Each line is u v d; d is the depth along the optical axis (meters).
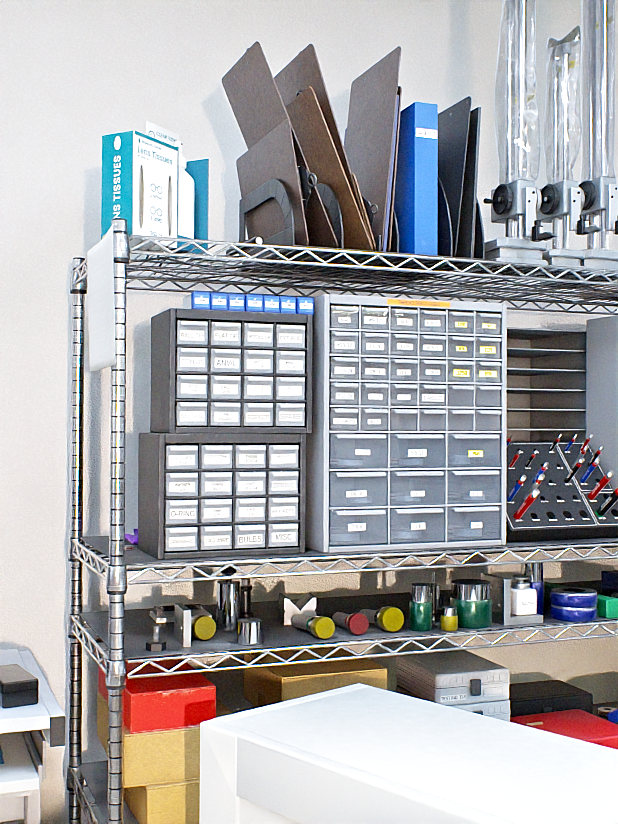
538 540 2.053
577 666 2.752
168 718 1.757
